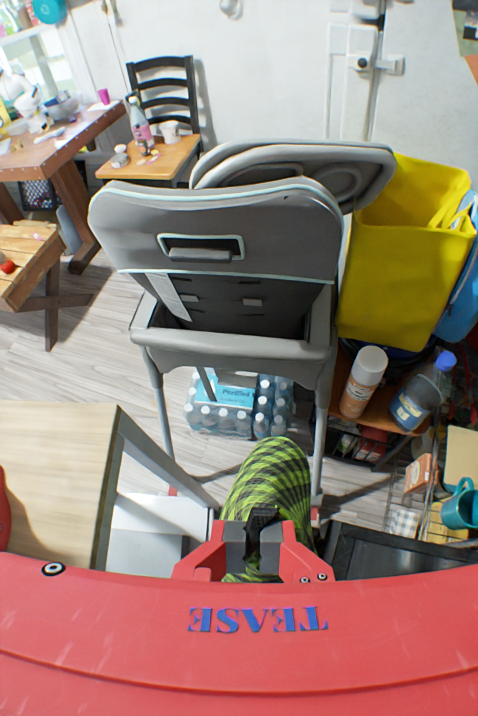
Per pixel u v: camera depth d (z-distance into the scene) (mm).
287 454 315
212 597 90
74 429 439
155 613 83
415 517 975
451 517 621
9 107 1614
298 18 1111
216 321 701
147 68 1434
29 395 1583
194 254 471
